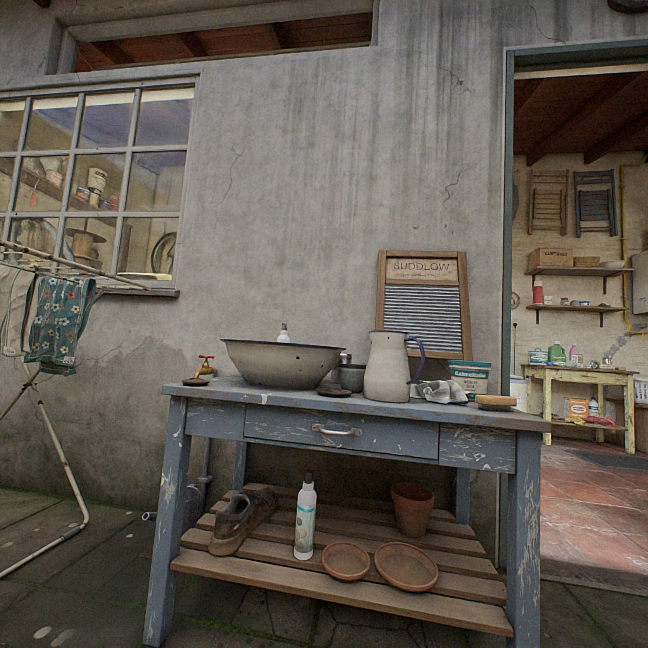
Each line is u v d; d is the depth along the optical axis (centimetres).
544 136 306.1
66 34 166.8
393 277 116.3
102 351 136.8
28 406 139.7
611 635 80.8
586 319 319.8
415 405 68.3
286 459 119.4
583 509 152.3
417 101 126.4
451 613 62.3
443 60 126.5
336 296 123.1
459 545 85.5
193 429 73.9
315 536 85.0
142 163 382.9
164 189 412.4
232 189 135.3
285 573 70.2
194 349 130.1
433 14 129.3
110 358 135.8
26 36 163.7
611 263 302.7
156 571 70.9
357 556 76.8
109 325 137.6
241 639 72.6
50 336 107.9
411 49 129.2
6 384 142.7
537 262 314.2
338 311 122.3
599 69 128.3
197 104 142.7
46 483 134.1
